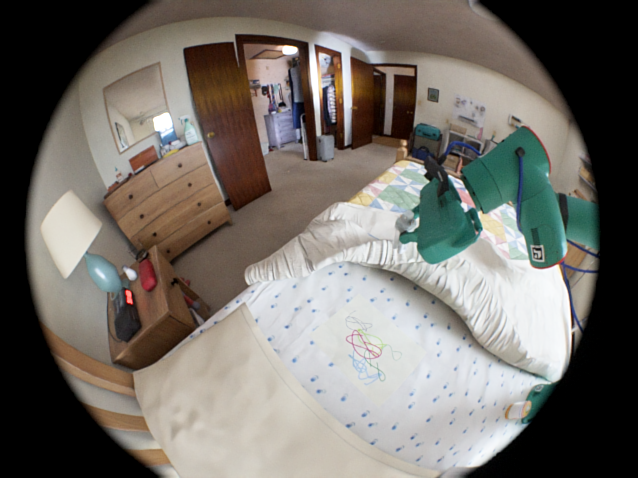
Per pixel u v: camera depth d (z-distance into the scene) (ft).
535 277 0.743
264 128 11.608
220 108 4.015
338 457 0.287
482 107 4.685
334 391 0.805
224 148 4.785
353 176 7.415
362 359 0.954
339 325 1.169
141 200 2.703
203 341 0.798
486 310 0.813
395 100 11.604
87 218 0.691
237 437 0.344
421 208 0.810
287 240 4.685
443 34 1.981
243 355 0.746
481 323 0.771
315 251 1.447
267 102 10.464
